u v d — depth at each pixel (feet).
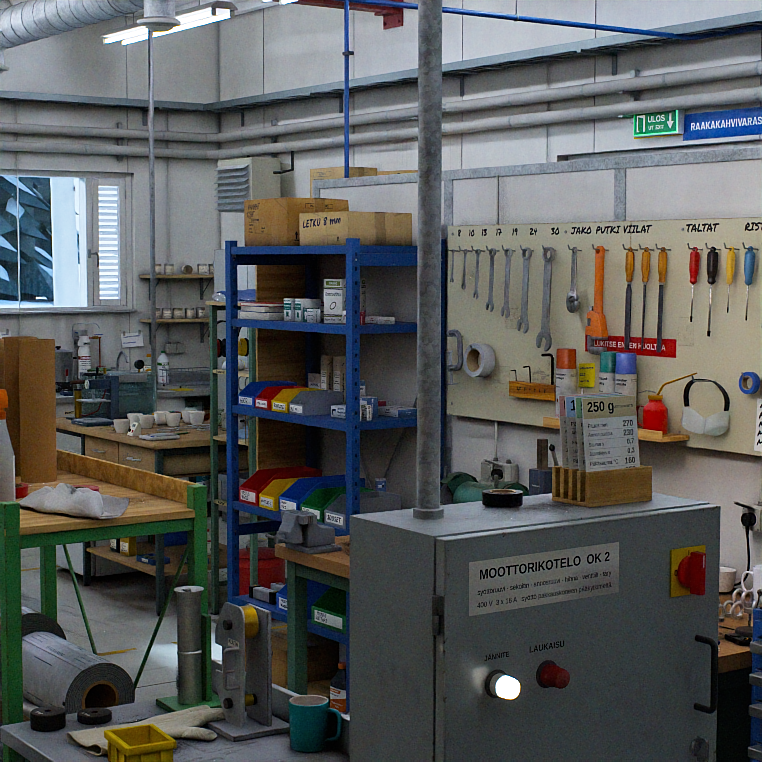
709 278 14.799
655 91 26.194
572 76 27.858
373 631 6.998
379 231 18.439
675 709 7.377
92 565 29.309
